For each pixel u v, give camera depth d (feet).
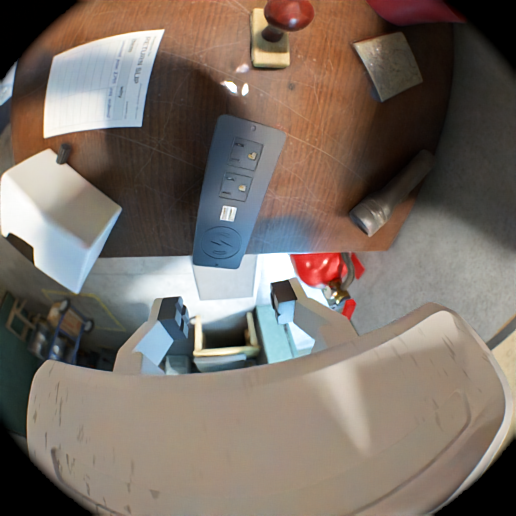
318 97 0.433
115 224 0.574
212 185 0.454
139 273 3.796
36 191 0.221
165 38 0.217
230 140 0.385
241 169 0.442
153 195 0.549
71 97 0.211
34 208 0.214
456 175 0.535
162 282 4.146
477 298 0.453
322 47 0.306
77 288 0.415
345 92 0.421
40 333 3.734
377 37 0.235
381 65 0.319
